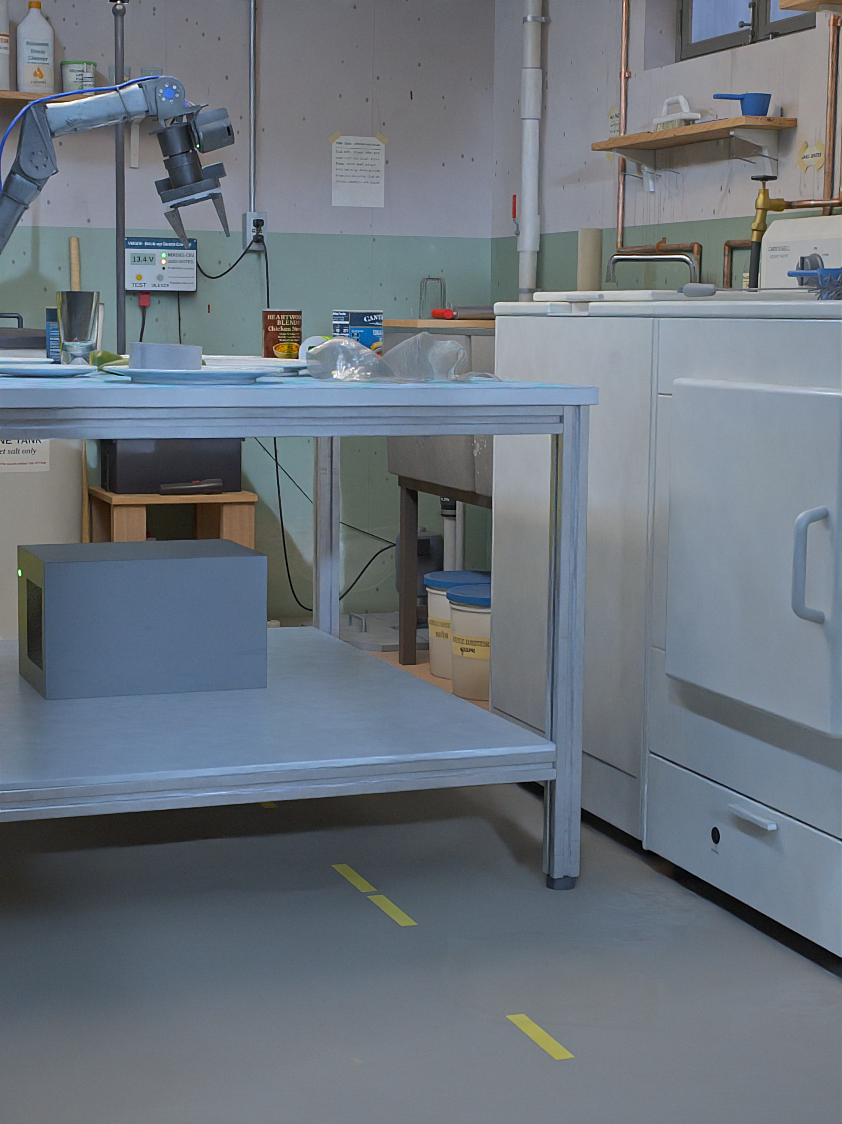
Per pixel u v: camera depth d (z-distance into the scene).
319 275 5.840
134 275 5.581
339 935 2.901
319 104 5.779
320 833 3.470
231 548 3.608
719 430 2.898
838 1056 2.449
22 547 3.585
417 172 5.903
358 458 5.947
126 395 2.795
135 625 3.445
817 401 2.644
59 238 5.574
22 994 2.636
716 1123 2.240
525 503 3.719
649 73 4.996
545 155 5.612
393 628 5.663
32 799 2.827
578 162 5.407
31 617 3.505
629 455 3.301
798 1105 2.295
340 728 3.205
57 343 3.728
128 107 3.422
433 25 5.866
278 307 5.809
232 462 5.514
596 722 3.454
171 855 3.318
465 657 4.688
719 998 2.652
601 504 3.408
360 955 2.812
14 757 2.969
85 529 5.549
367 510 5.976
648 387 3.228
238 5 5.666
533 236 5.600
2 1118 2.231
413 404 2.947
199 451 5.479
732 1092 2.331
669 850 3.164
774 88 4.429
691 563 2.992
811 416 2.659
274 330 3.749
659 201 4.966
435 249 5.951
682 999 2.646
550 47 5.557
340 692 3.510
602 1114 2.262
